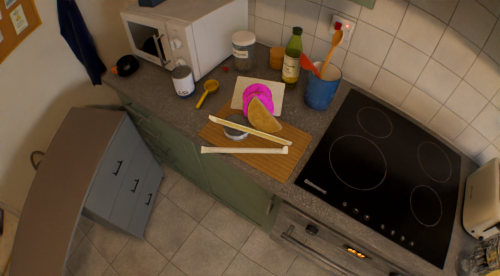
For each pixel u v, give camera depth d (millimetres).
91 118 1006
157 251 1400
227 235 1488
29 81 953
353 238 638
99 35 1309
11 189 1064
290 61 784
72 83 1315
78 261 1284
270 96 792
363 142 780
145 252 1388
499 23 349
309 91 798
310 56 972
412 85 772
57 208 756
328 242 760
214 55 886
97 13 1177
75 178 835
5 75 732
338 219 646
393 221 637
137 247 1400
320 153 750
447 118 756
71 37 1035
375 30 707
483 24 405
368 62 826
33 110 1083
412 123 844
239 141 763
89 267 1277
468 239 599
